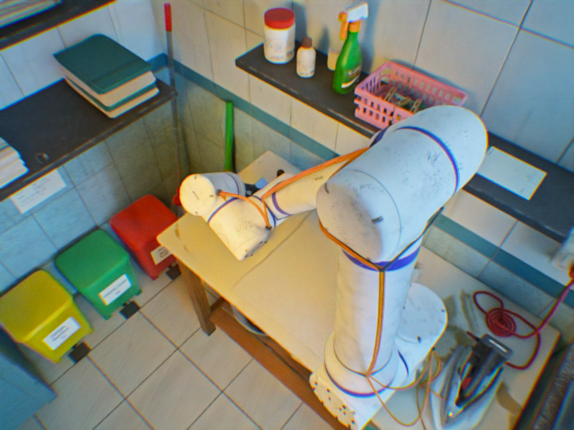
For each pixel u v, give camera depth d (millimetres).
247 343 1914
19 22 1087
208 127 2019
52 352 1932
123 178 2094
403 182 508
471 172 581
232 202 1049
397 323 749
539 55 894
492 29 925
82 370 2009
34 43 1455
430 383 1215
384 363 854
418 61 1089
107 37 1561
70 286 2200
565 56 863
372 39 1140
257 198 1075
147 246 2059
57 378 1985
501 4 883
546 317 1244
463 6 938
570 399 1154
